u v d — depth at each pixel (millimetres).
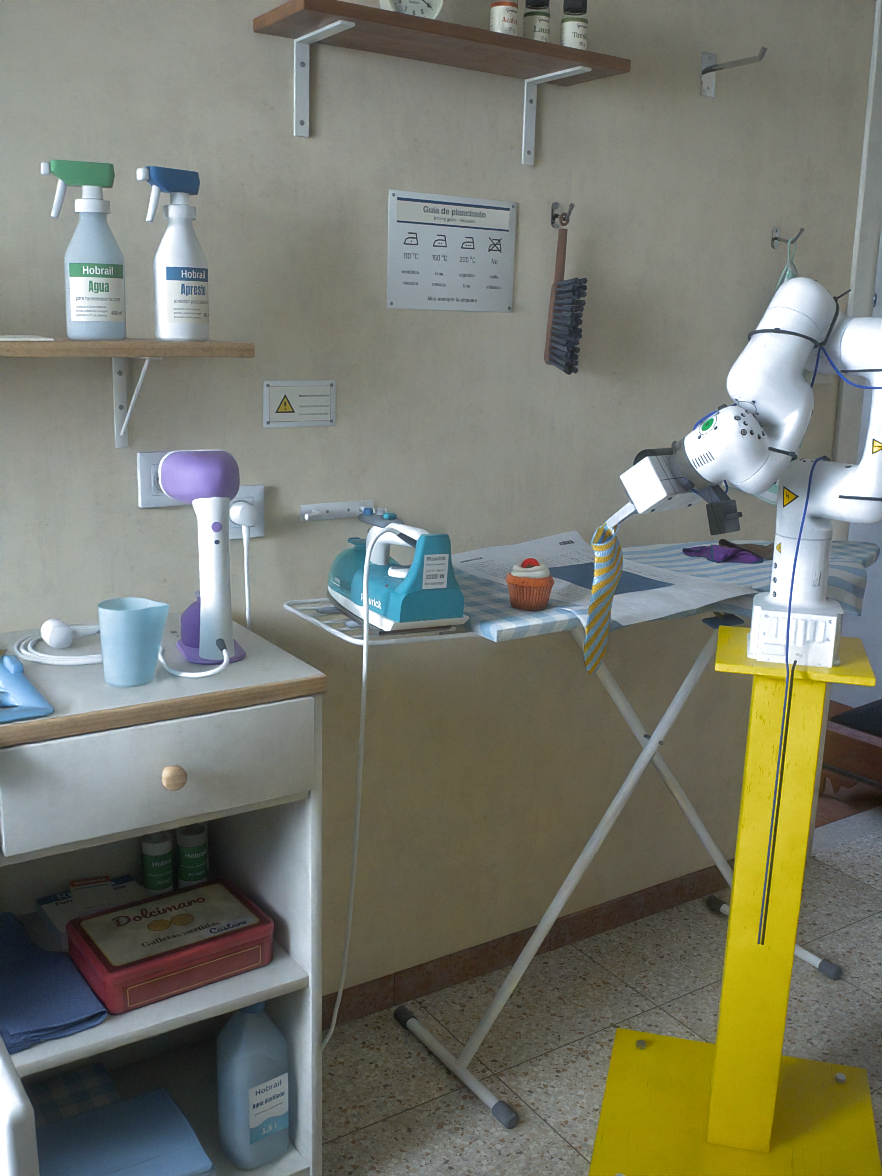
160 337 1561
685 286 2235
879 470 1487
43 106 1519
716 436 1440
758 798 1678
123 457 1685
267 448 1812
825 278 2458
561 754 2316
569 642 2263
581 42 1845
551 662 2247
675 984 2298
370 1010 2166
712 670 2520
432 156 1864
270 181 1720
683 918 2559
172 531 1752
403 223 1857
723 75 2175
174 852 1849
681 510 2360
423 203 1869
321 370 1835
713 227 2243
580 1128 1872
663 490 1474
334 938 2094
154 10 1571
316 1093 1637
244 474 1799
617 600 1786
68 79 1529
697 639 2471
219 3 1619
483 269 1962
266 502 1831
